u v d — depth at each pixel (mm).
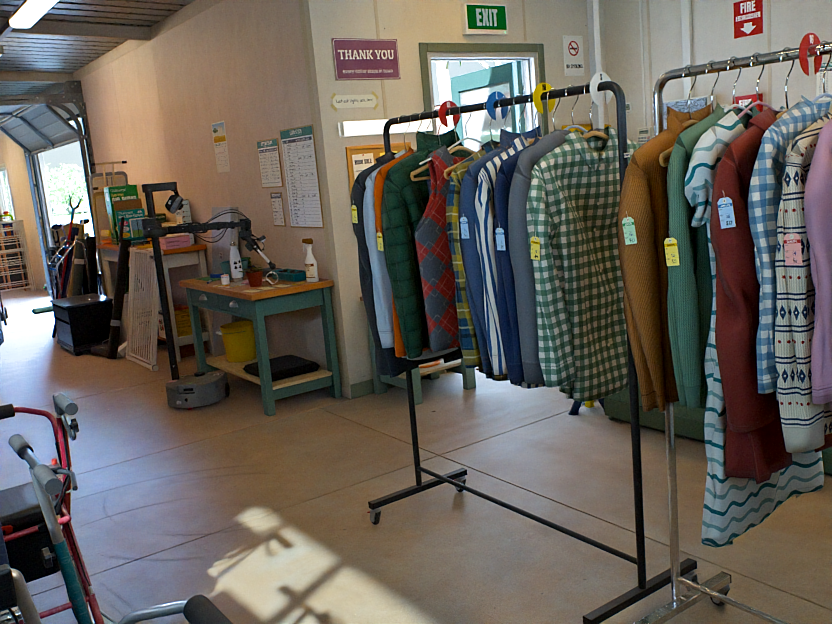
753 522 1979
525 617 2495
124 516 3544
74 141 9142
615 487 3380
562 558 2834
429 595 2672
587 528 3040
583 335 2279
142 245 7062
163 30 6499
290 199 5216
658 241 1940
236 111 5663
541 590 2640
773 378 1689
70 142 9286
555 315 2218
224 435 4541
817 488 2131
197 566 3021
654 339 1947
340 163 4841
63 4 5799
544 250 2168
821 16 4737
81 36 6457
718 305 1760
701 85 5448
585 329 2283
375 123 4866
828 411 1712
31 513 2258
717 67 1910
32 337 8291
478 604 2591
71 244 8131
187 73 6261
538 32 5646
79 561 2365
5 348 7814
